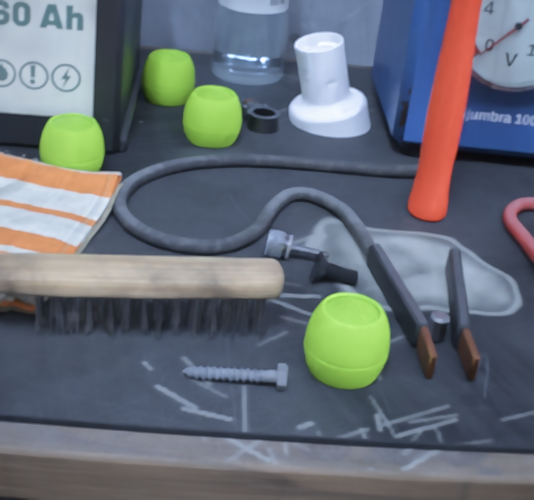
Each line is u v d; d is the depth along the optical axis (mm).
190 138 806
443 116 694
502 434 528
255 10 900
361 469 501
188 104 798
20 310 579
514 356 593
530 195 793
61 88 746
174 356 559
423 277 663
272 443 511
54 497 501
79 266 552
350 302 550
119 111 761
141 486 499
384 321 543
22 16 718
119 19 723
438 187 720
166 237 655
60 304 552
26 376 529
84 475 494
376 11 1018
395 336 599
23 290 540
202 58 990
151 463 492
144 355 557
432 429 526
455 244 708
